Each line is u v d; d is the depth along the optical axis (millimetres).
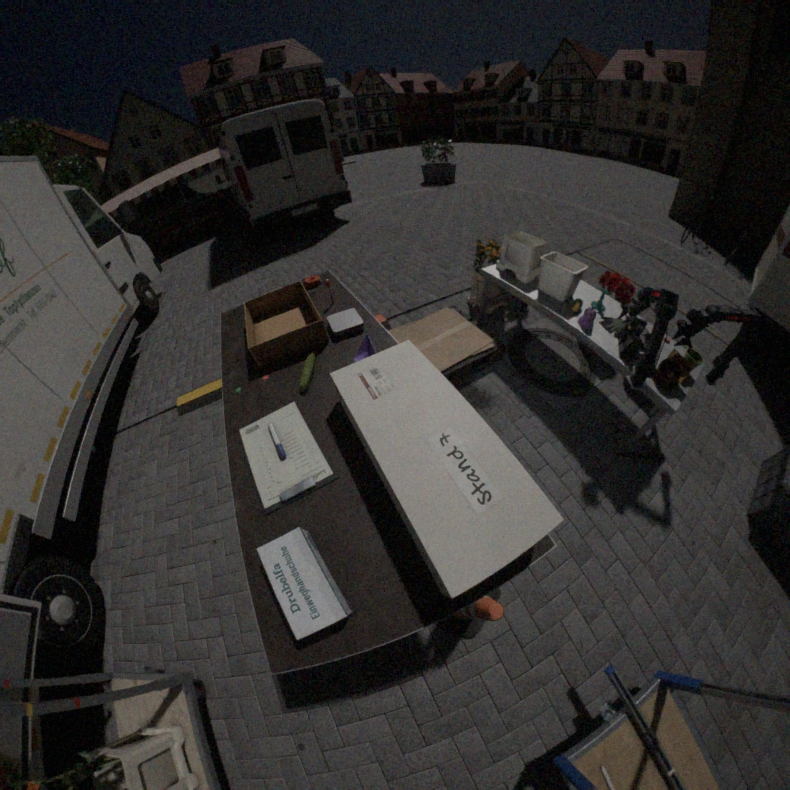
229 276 4090
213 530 1356
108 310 2388
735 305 1185
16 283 1194
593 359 1491
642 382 754
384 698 639
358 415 639
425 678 668
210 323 3085
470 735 432
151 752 310
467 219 3814
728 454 638
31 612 514
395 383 680
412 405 622
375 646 377
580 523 900
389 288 2690
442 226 3719
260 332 1218
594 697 346
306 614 402
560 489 1051
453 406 591
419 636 807
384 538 538
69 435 1417
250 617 989
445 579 357
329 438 759
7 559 626
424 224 3910
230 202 7869
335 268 3305
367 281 2895
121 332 2536
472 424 547
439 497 461
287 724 594
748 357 840
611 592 623
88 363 1872
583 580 721
